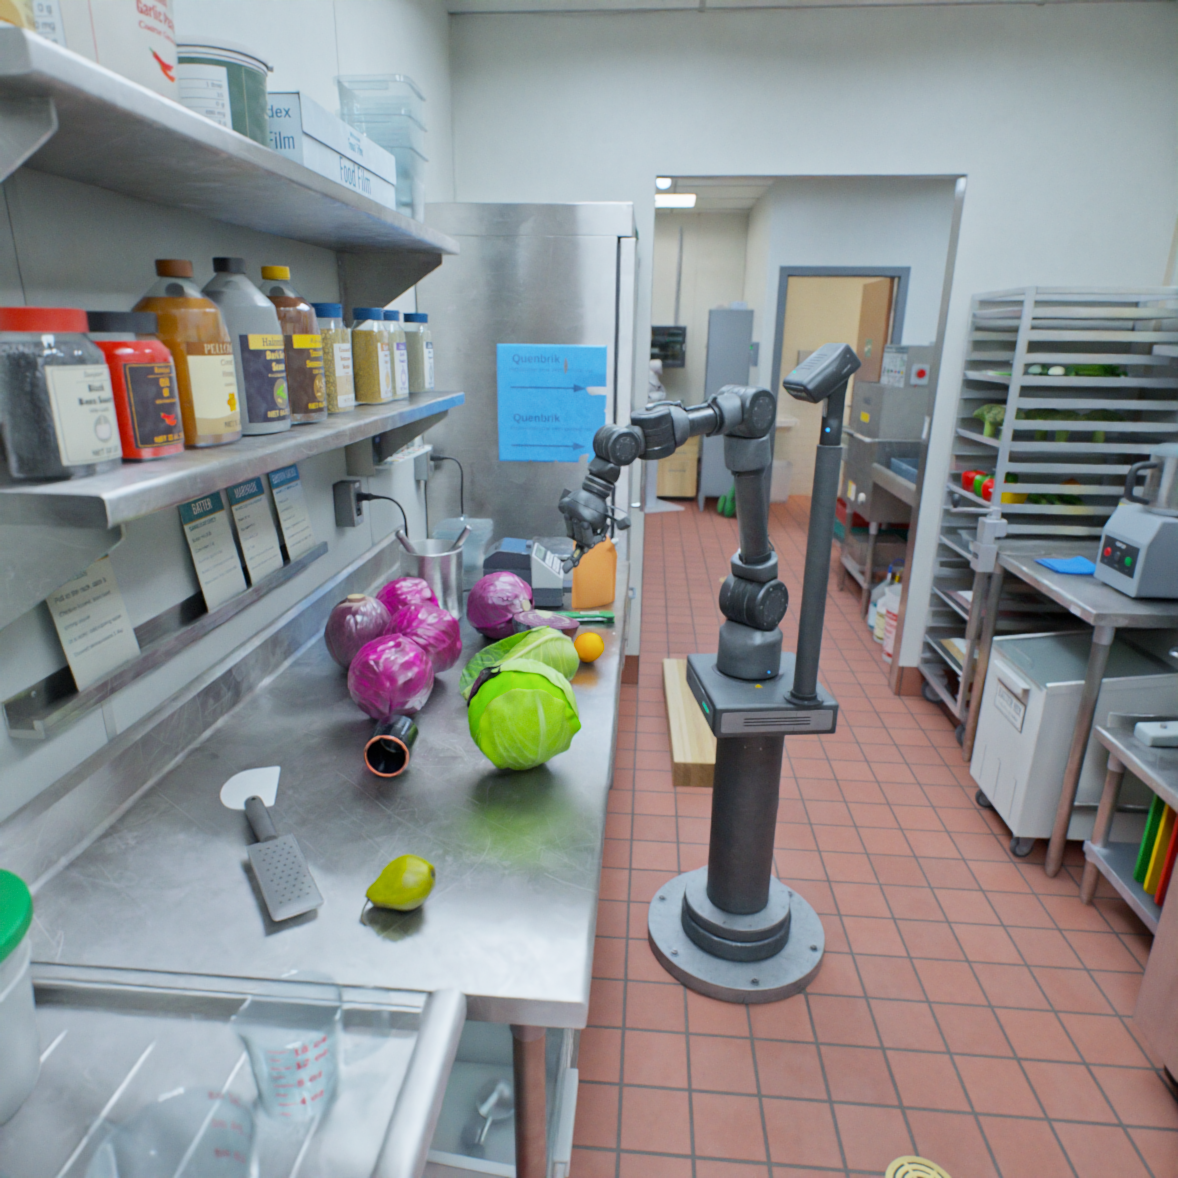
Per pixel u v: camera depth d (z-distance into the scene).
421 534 2.914
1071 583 2.429
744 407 1.677
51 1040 0.828
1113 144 3.020
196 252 1.423
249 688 1.609
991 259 3.171
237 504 1.580
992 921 2.301
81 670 1.126
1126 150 3.023
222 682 1.504
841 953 2.174
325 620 1.982
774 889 2.207
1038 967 2.134
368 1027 0.848
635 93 3.099
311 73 1.864
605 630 1.996
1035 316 2.756
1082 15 2.908
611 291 2.666
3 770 1.031
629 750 3.229
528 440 2.838
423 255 2.046
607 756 1.398
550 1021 0.894
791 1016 1.970
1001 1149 1.652
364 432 1.441
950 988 2.061
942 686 3.418
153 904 1.023
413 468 2.785
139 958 0.935
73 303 1.126
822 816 2.798
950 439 3.371
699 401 8.362
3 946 0.699
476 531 2.955
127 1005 0.867
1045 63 2.961
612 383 2.755
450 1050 0.807
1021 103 3.005
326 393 1.495
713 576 5.598
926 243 6.175
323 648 1.861
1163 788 1.959
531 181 3.223
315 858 1.116
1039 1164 1.623
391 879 1.001
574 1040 1.574
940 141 3.064
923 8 2.941
